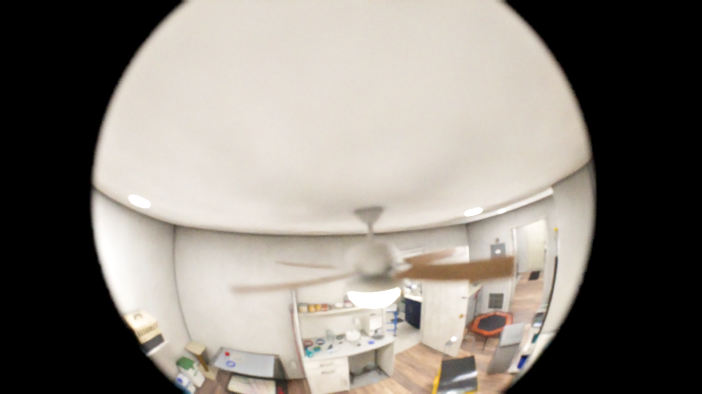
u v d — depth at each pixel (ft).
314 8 0.168
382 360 4.945
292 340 4.872
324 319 5.687
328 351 4.095
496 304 5.883
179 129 0.406
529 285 5.463
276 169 0.932
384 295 1.544
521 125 0.420
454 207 2.636
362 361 5.237
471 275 0.814
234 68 0.280
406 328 8.919
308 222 3.083
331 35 0.252
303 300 5.736
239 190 1.214
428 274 1.190
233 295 4.778
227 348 3.417
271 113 0.502
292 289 5.759
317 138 0.685
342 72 0.373
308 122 0.579
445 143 0.719
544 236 6.711
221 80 0.301
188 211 1.928
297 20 0.195
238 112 0.455
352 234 7.349
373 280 1.753
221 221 2.900
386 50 0.294
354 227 4.373
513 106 0.338
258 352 4.050
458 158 0.864
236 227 3.934
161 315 1.636
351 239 7.260
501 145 0.647
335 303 6.091
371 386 3.404
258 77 0.341
